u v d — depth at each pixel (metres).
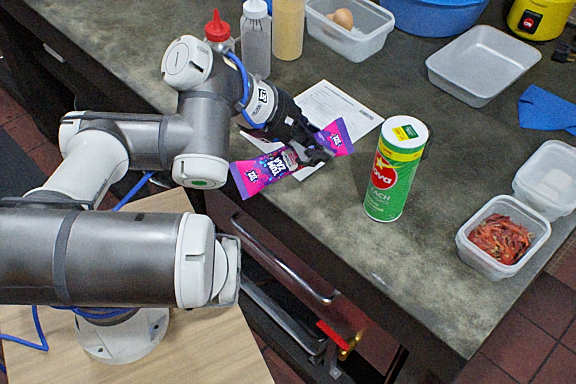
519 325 1.627
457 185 0.935
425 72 1.133
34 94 1.845
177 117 0.583
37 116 1.959
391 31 1.224
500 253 0.810
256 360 0.744
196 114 0.574
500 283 0.814
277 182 0.927
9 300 0.395
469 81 1.116
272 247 1.144
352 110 1.047
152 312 0.731
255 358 0.746
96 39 1.169
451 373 0.784
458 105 1.069
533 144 1.005
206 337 0.763
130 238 0.385
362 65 1.143
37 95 1.856
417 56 1.168
